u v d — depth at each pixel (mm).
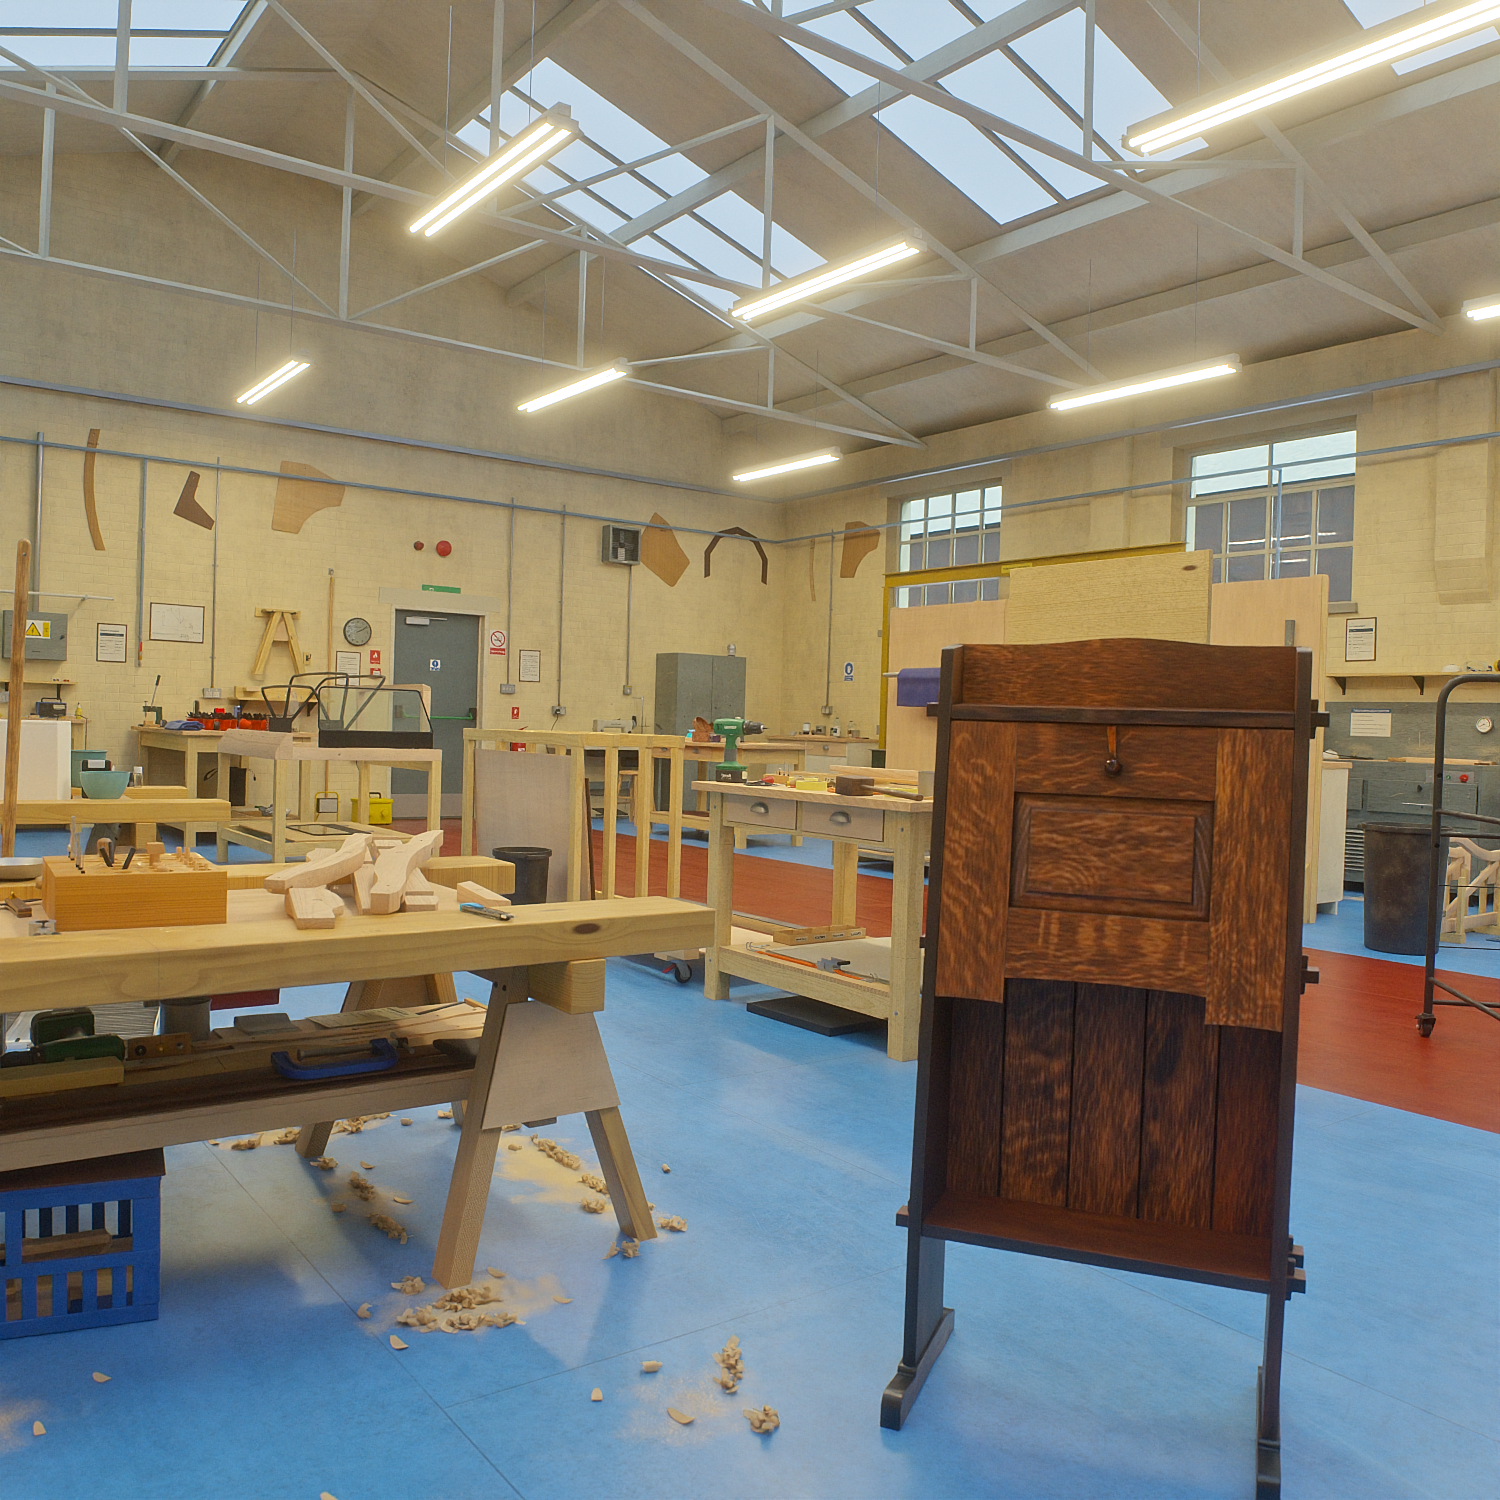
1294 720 1784
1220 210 8497
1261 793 1791
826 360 12152
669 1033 4154
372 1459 1703
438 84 9514
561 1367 1974
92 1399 1816
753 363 12631
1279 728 1810
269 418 11138
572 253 11475
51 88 8068
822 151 8709
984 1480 1700
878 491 13486
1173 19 6733
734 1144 3071
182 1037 2428
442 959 2122
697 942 2434
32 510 10093
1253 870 1785
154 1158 2130
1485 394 8456
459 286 12226
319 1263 2317
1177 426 10334
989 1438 1805
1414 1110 3483
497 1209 2611
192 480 10817
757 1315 2174
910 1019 3892
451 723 12444
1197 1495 1672
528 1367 1970
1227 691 1892
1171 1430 1834
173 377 10700
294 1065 2288
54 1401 1805
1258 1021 1763
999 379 11588
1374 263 8564
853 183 8923
